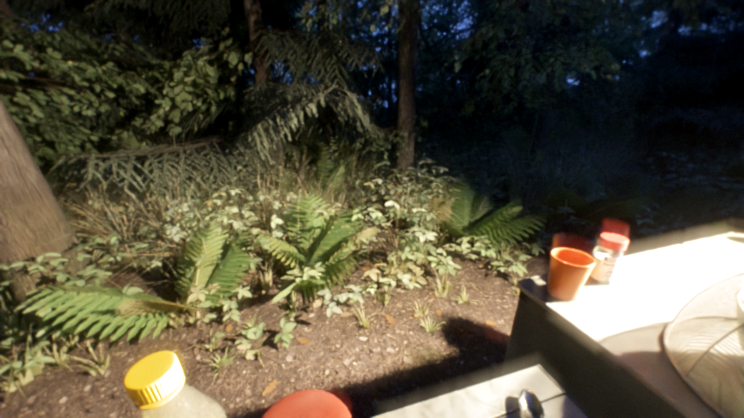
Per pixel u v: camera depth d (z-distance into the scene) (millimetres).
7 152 1447
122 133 4553
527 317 583
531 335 580
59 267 1601
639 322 470
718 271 596
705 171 3776
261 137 2597
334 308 1477
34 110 3226
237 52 3892
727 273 588
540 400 376
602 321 476
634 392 403
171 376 189
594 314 491
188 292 1611
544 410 363
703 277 578
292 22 4170
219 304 1679
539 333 559
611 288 556
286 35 3448
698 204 2476
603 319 480
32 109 3293
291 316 1667
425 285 1872
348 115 2868
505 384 398
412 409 370
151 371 188
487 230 2273
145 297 1610
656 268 614
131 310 1381
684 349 418
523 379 404
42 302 1252
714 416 330
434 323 1543
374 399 1192
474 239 2134
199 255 1830
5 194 1446
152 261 2112
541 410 356
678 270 604
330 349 1451
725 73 3526
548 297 538
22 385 1313
